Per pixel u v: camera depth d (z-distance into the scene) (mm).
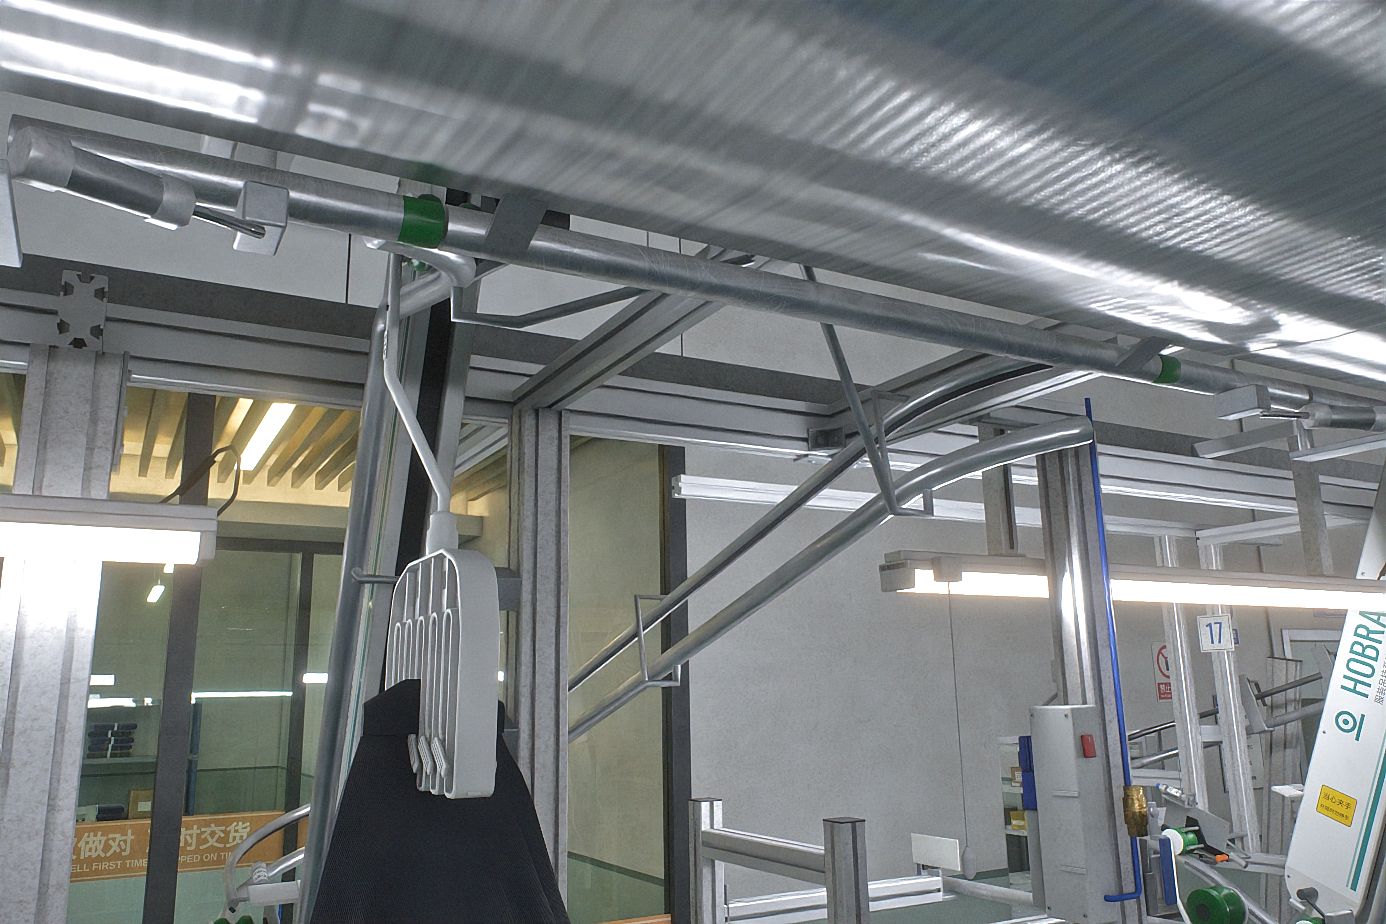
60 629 990
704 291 636
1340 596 1791
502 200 544
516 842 749
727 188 518
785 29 395
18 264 468
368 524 991
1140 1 383
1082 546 1405
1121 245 594
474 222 564
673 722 3556
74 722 981
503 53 406
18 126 465
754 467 3932
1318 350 801
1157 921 1507
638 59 411
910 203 537
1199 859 2548
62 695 990
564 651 1241
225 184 505
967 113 455
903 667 4087
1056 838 1328
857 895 1333
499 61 411
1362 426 850
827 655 3924
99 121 3053
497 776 756
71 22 382
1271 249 603
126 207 436
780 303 661
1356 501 2260
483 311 3525
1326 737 2184
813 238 590
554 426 1293
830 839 1349
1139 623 4801
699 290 634
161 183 442
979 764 4176
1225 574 1665
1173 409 5237
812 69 420
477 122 454
